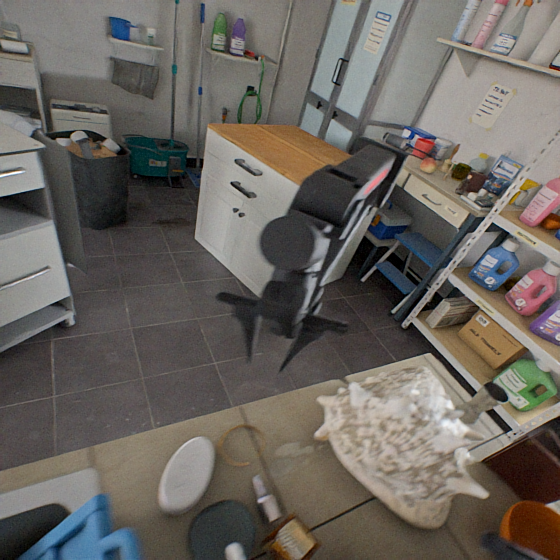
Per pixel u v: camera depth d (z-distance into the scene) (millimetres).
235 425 518
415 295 1961
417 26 1824
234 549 274
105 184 1928
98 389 1357
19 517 390
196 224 2208
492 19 1627
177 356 1558
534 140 1718
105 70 2382
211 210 2031
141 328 1630
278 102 3014
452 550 457
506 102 1802
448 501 470
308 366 1691
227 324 1777
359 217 614
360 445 452
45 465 423
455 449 410
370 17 1949
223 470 466
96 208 1996
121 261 1952
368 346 1897
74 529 357
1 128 1016
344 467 508
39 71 2252
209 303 1862
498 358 1774
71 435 1209
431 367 711
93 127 2243
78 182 1903
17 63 1867
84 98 2450
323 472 495
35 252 1176
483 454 581
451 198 1655
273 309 359
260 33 2583
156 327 1655
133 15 2233
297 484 475
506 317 1553
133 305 1726
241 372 1573
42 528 435
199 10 2345
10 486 399
